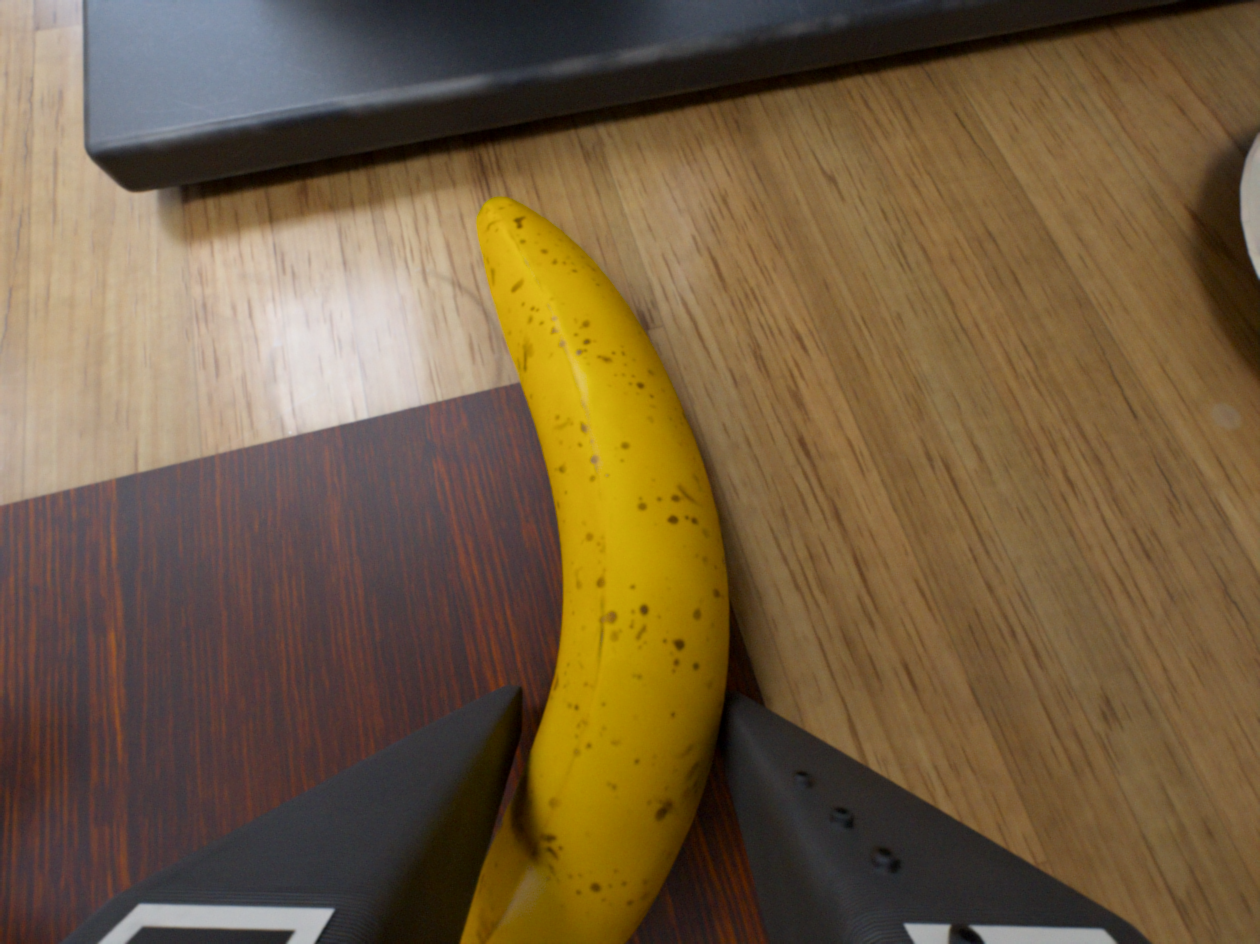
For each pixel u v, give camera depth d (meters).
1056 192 0.171
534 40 0.152
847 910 0.051
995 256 0.163
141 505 0.131
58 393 0.140
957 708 0.125
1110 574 0.136
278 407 0.141
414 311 0.150
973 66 0.185
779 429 0.144
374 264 0.154
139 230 0.155
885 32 0.166
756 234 0.162
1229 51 0.192
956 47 0.188
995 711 0.125
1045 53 0.188
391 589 0.127
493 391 0.143
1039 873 0.056
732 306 0.154
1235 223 0.169
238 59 0.146
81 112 0.167
